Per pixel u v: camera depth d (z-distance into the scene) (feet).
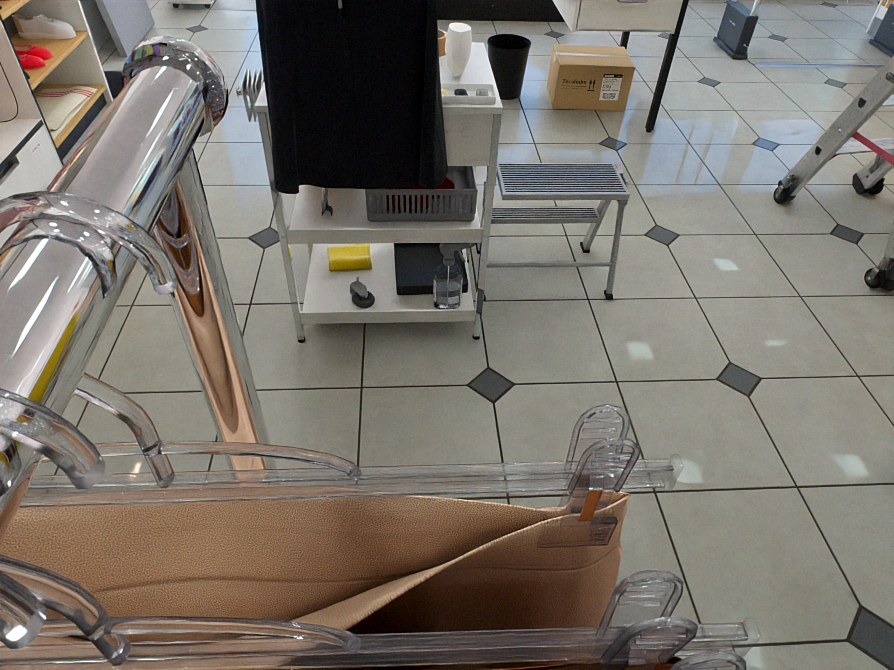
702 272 7.921
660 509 5.442
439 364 6.601
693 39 14.269
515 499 5.459
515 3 14.485
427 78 4.522
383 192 5.865
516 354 6.748
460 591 0.935
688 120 11.147
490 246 8.170
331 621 0.779
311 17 4.341
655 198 9.182
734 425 6.142
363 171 5.158
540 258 8.018
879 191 9.341
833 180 9.755
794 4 16.537
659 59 13.279
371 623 1.070
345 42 4.488
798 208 9.117
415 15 4.377
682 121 11.108
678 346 6.926
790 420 6.213
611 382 6.506
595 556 0.873
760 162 10.099
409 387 6.354
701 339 7.021
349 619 0.752
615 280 7.743
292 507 0.894
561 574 0.879
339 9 4.343
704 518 5.387
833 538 5.292
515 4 14.500
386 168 5.137
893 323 7.334
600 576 0.922
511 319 7.154
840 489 5.648
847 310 7.476
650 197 9.197
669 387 6.478
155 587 0.907
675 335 7.054
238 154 9.700
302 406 6.128
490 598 0.945
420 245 7.554
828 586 4.985
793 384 6.569
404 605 0.980
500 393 6.338
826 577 5.039
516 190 6.425
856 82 12.727
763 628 4.729
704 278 7.832
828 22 15.522
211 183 9.057
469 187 6.517
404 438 5.891
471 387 6.389
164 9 14.505
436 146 4.863
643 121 11.054
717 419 6.190
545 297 7.457
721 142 10.567
